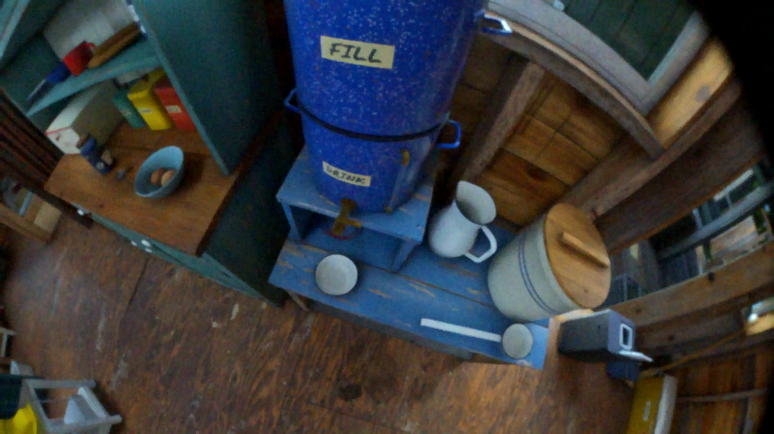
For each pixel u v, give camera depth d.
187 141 0.578
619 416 0.989
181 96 0.305
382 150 0.336
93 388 1.140
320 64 0.226
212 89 0.351
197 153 0.562
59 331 1.246
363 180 0.409
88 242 1.465
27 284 1.369
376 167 0.374
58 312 1.291
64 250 1.457
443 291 0.715
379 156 0.349
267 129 0.574
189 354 1.237
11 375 0.688
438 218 0.657
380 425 1.134
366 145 0.329
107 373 1.180
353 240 0.763
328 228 0.775
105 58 0.247
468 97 0.530
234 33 0.311
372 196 0.453
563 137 0.470
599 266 0.420
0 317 1.244
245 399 1.174
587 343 0.945
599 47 0.179
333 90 0.255
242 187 0.599
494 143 0.498
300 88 0.297
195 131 0.589
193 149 0.566
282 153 0.737
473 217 0.664
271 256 0.960
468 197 0.603
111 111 0.582
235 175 0.532
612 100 0.214
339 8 0.150
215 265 0.671
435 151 0.573
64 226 1.536
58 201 1.023
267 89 0.509
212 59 0.308
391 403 1.166
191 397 1.168
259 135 0.569
